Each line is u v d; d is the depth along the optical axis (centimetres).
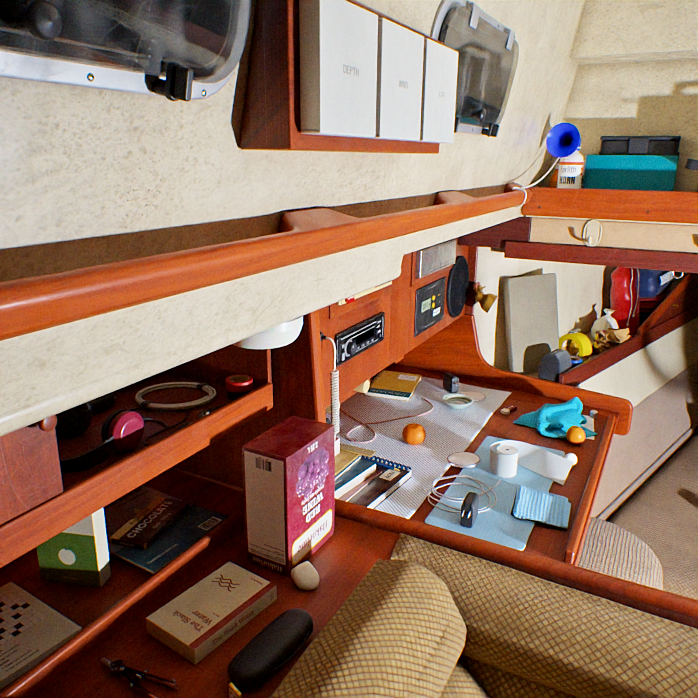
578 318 268.2
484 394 209.8
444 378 214.7
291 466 107.5
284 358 128.3
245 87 59.7
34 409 49.9
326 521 122.2
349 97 62.4
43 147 43.3
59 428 106.5
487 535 132.1
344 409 197.8
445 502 144.6
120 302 47.0
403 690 88.3
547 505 141.7
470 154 126.6
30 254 45.2
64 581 110.6
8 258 43.8
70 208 46.9
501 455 154.8
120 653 95.2
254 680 87.4
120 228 51.9
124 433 101.4
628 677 97.1
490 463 158.9
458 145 118.5
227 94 57.9
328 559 117.9
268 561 114.0
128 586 110.0
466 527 134.9
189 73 47.6
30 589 109.0
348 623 95.1
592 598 107.4
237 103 59.5
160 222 55.7
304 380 127.4
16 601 104.2
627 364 250.1
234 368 131.2
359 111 64.6
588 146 194.2
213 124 57.6
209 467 146.3
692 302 306.8
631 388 246.6
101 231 50.2
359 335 145.9
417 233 114.7
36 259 45.8
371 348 154.8
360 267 97.3
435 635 98.7
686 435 266.1
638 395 249.0
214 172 59.9
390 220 87.1
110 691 88.5
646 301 283.0
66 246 47.7
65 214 46.7
